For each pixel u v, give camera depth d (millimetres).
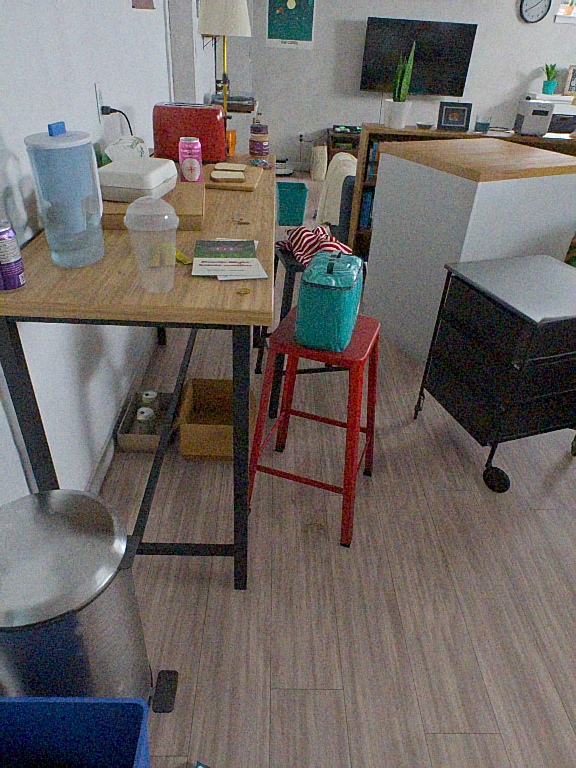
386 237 2643
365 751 1197
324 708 1269
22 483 1253
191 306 986
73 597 866
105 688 1030
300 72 5629
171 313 990
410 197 2432
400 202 2497
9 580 867
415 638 1430
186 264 1146
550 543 1730
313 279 1323
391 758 1189
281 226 4376
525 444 2154
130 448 1970
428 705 1288
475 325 1818
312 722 1242
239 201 1599
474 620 1484
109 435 1921
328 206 3765
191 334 2427
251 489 1688
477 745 1220
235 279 1102
